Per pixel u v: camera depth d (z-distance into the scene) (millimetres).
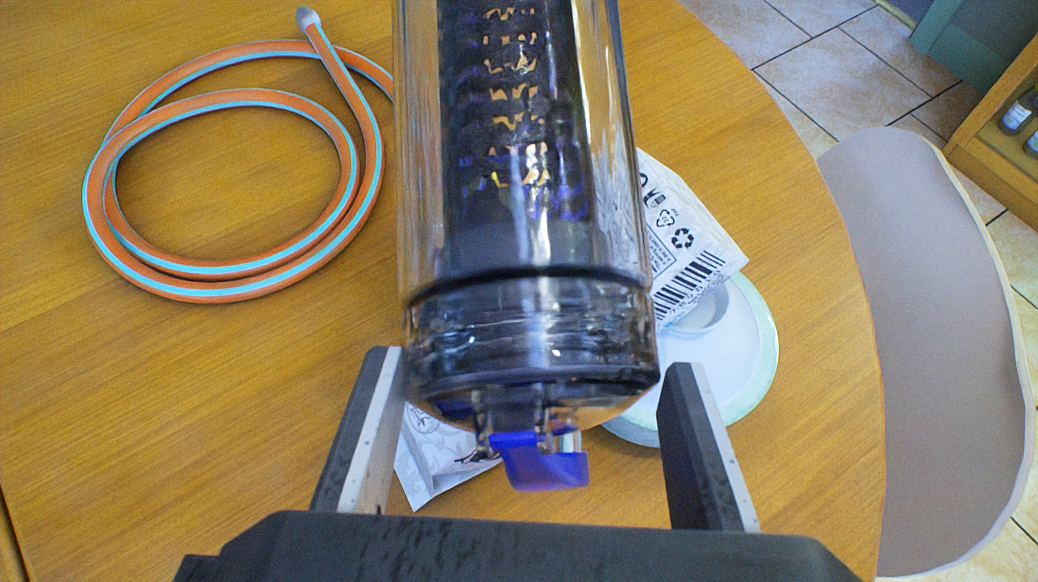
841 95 1744
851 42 1853
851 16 1911
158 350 502
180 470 458
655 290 338
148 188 578
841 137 1667
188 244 551
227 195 578
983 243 529
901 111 1723
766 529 454
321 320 520
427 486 440
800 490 469
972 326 523
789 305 545
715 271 351
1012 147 1535
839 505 464
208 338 509
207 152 601
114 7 695
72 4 694
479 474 465
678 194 348
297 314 522
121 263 515
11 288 523
